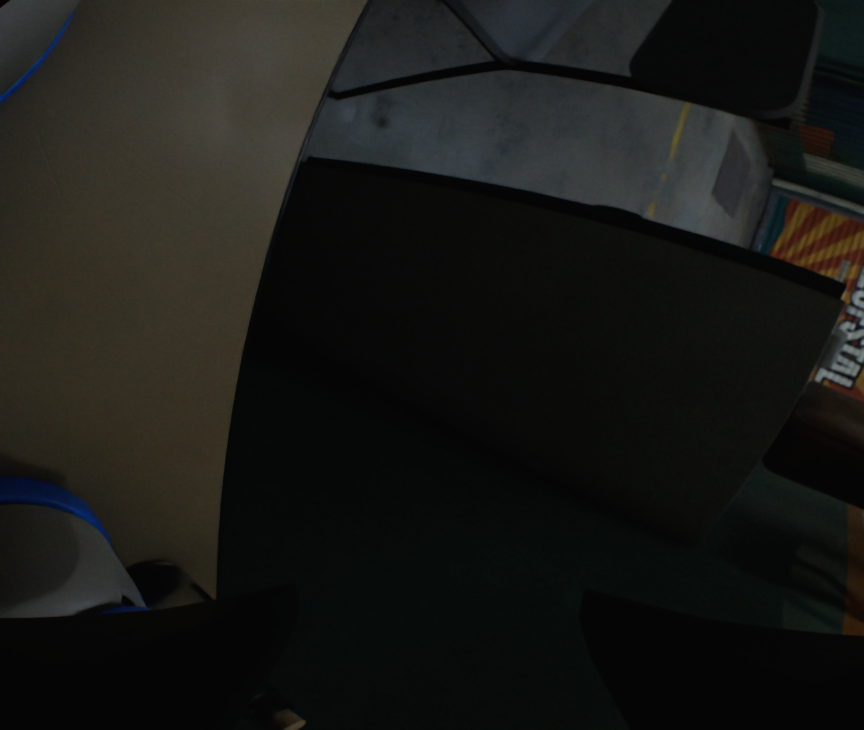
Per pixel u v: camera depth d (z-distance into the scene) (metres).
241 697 0.071
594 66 1.417
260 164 0.144
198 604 0.078
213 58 0.111
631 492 0.567
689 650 0.059
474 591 0.390
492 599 0.383
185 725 0.053
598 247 0.570
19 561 0.095
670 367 0.532
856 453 0.447
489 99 1.197
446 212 0.693
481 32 0.516
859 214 3.720
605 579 0.437
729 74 0.461
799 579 0.470
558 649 0.331
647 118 1.832
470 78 1.112
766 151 3.469
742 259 0.473
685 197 2.538
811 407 0.521
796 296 0.441
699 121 2.245
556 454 0.625
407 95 1.021
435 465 0.597
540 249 0.615
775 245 4.396
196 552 0.203
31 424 0.125
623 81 0.525
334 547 0.407
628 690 0.072
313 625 0.309
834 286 0.415
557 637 0.346
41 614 0.088
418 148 1.134
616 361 0.570
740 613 0.399
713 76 0.468
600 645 0.088
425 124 1.106
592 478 0.597
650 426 0.551
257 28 0.113
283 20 0.117
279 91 0.132
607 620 0.087
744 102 0.449
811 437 0.477
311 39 0.127
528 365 0.640
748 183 3.516
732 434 0.493
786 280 0.446
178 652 0.058
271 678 0.248
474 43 1.050
